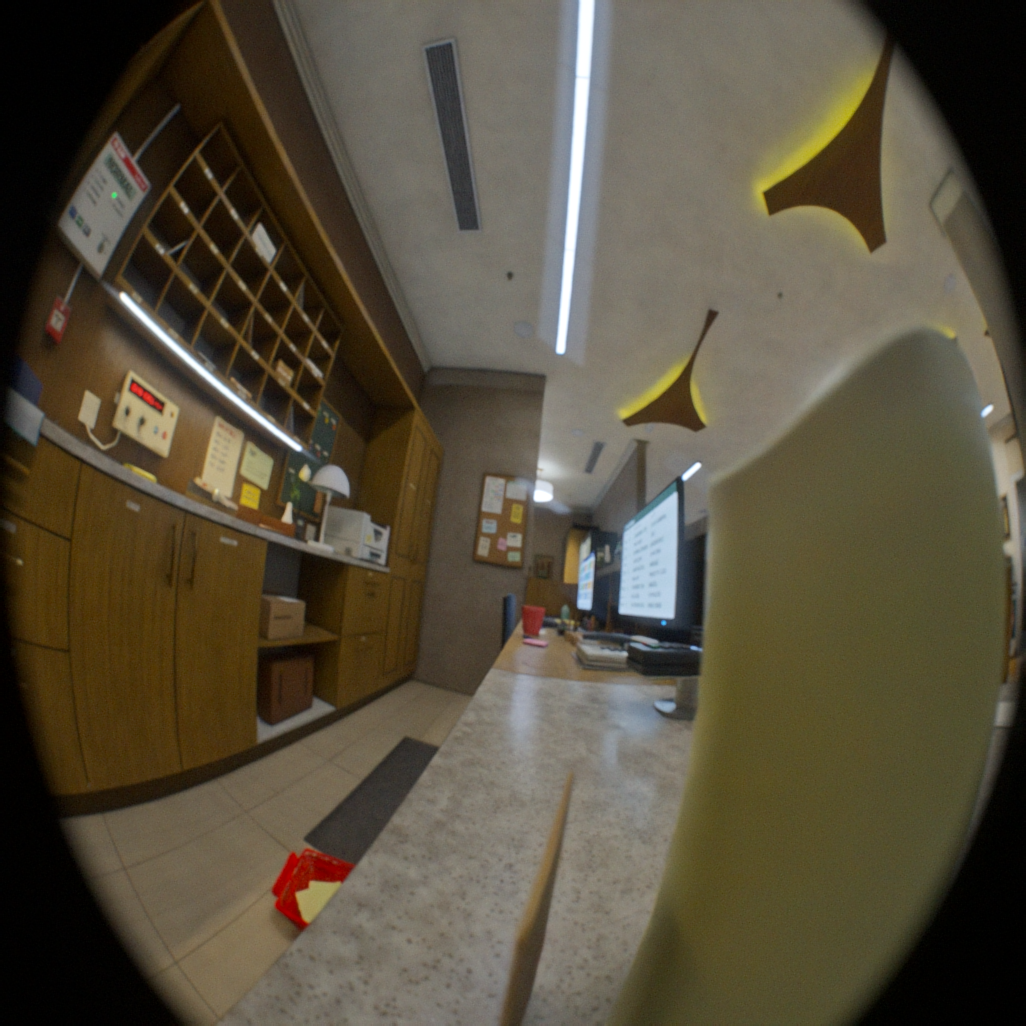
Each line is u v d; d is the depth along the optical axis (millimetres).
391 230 1939
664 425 3930
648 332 2588
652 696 492
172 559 505
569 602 2990
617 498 5441
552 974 60
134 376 404
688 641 1095
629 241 1836
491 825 155
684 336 2491
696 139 1037
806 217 1026
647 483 5852
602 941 74
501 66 928
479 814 164
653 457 4832
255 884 355
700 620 1024
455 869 113
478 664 2952
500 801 183
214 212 539
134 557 363
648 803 182
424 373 3582
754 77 539
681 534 738
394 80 936
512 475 3301
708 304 2082
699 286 1967
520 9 633
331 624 1628
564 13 631
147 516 418
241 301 837
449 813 159
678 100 883
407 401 2427
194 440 819
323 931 51
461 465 3351
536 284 2379
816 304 1516
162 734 371
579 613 2964
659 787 203
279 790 797
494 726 318
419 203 1747
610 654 736
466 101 1115
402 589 2546
